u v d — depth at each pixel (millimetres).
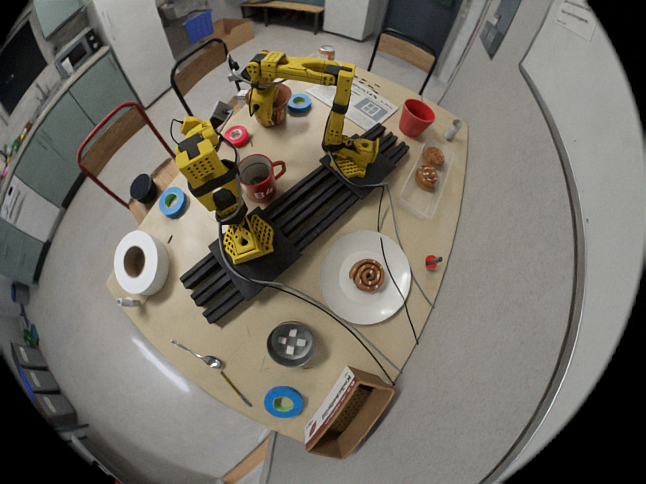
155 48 1351
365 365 360
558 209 163
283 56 327
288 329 391
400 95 725
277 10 2877
